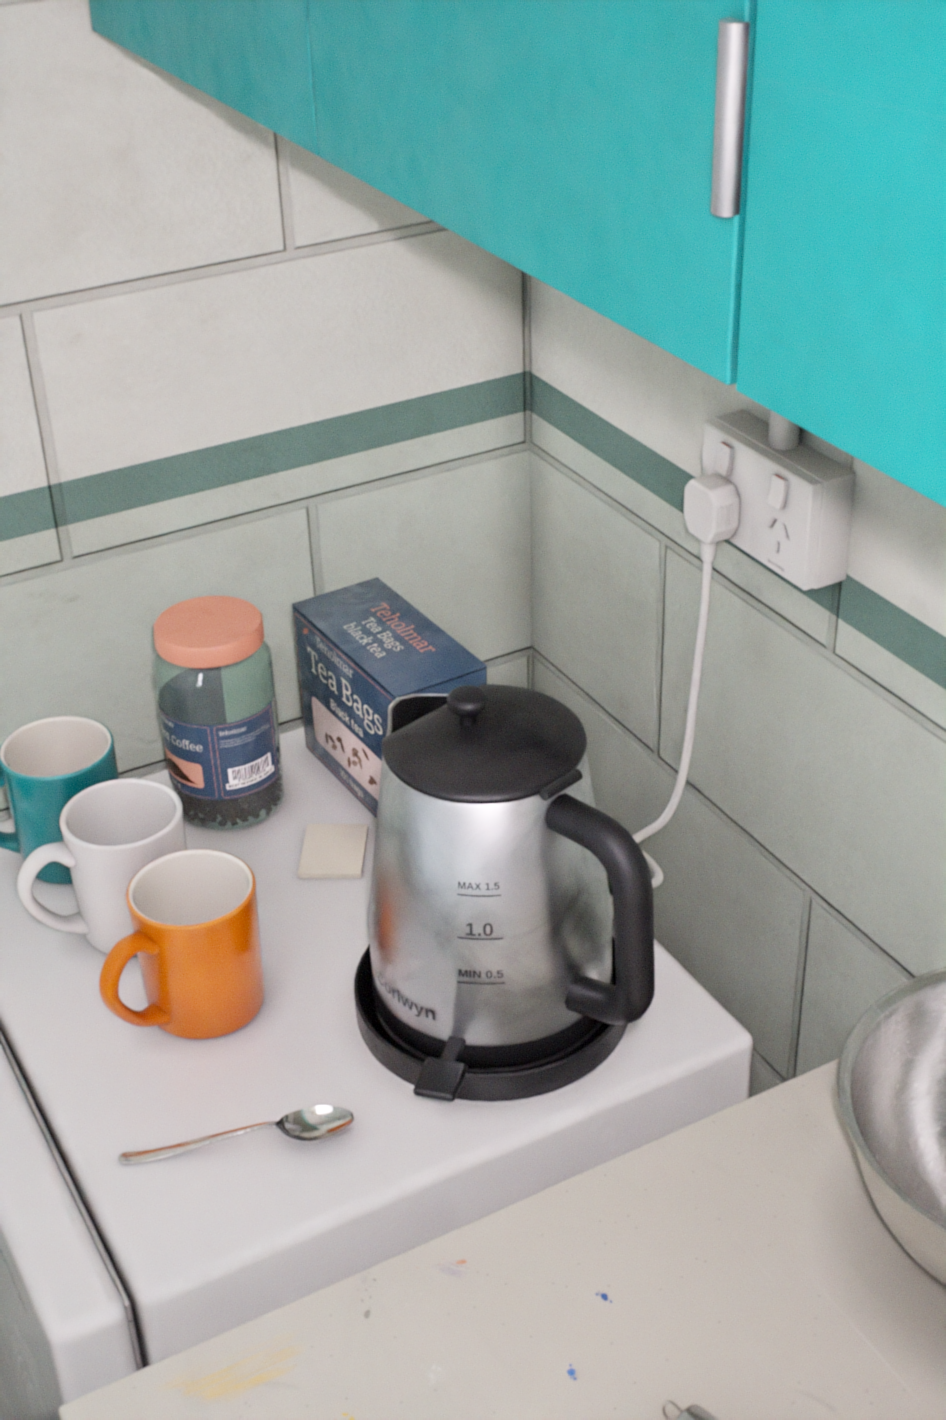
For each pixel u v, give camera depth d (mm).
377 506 1459
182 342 1309
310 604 1347
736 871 1399
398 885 1052
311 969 1195
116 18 1076
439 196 769
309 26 840
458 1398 890
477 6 695
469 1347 915
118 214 1241
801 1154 1019
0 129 1176
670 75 597
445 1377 901
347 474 1430
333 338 1367
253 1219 1016
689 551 1327
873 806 1211
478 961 1046
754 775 1335
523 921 1037
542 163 686
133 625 1400
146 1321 982
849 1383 891
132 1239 1006
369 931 1109
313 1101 1092
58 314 1254
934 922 1187
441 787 1005
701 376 1247
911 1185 973
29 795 1233
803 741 1264
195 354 1318
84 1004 1172
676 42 589
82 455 1312
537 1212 988
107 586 1373
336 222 1324
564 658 1559
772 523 1165
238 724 1278
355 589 1365
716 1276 948
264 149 1270
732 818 1381
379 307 1374
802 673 1241
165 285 1282
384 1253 1050
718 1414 878
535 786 1004
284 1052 1129
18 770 1282
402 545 1489
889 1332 916
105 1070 1120
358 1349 916
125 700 1429
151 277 1274
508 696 1075
